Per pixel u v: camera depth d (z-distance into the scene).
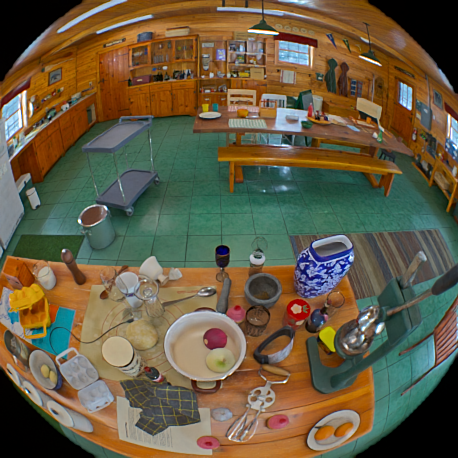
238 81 4.593
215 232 2.442
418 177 3.631
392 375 1.201
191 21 3.804
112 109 5.188
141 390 0.586
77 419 0.356
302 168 3.408
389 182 2.859
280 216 2.626
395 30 0.866
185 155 3.637
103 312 0.809
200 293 0.879
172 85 4.538
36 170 3.133
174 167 3.371
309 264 0.764
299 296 0.887
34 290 0.669
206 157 3.581
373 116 3.652
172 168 3.351
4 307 0.689
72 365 0.586
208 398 0.601
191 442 0.459
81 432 0.348
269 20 3.792
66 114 3.690
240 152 2.720
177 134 4.287
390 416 0.793
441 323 1.035
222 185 3.036
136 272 0.961
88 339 0.712
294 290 0.908
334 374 0.615
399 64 3.446
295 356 0.707
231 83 4.641
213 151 3.730
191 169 3.323
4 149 1.819
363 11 0.950
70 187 3.096
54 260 2.086
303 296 0.867
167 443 0.443
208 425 0.521
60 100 3.979
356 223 2.559
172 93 4.667
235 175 3.081
